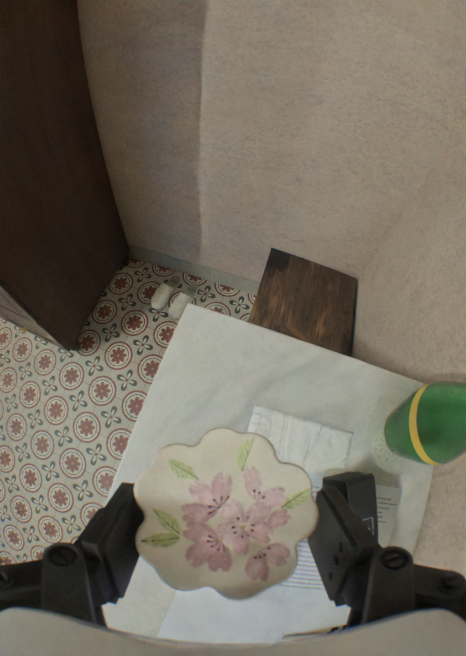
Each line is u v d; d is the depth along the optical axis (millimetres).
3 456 1042
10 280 724
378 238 923
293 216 997
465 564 174
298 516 84
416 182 656
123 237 1388
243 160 847
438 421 244
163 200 1130
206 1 351
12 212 628
